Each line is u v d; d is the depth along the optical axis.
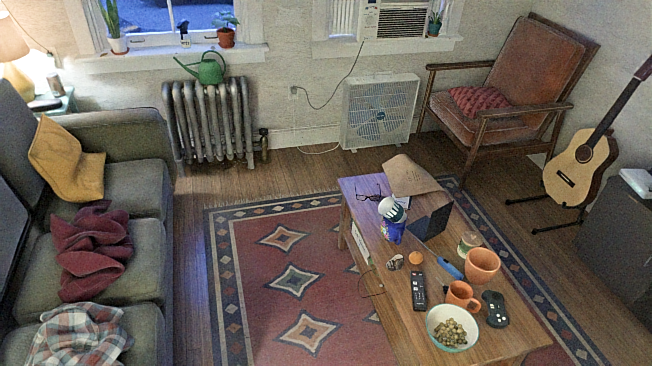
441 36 2.706
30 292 1.455
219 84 2.357
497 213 2.510
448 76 2.967
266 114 2.760
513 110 2.353
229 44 2.360
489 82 2.859
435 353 1.321
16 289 1.609
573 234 2.399
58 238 1.497
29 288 1.470
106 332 1.306
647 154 2.162
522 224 2.445
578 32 2.469
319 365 1.712
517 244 2.315
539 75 2.473
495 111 2.332
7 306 1.548
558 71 2.368
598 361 1.780
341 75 2.732
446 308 1.398
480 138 2.407
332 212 2.438
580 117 2.541
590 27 2.385
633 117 2.209
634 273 1.908
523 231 2.399
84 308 1.326
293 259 2.147
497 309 1.433
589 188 2.239
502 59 2.758
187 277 2.030
